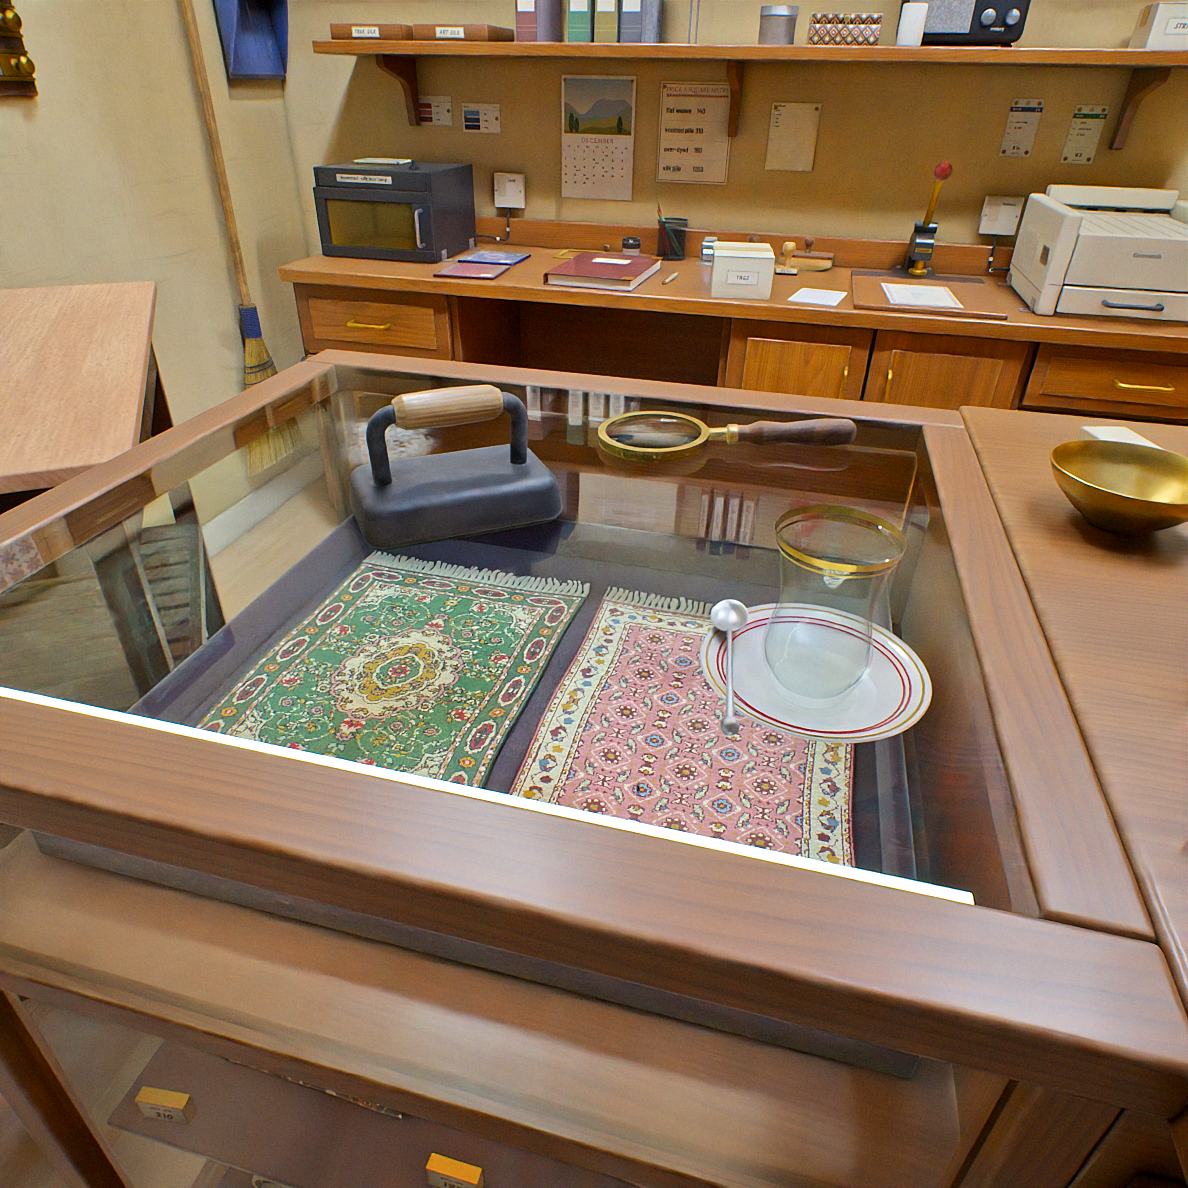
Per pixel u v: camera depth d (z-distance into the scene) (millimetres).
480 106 2196
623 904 302
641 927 294
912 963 284
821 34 1773
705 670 396
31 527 544
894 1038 282
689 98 2060
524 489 547
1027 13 1709
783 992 285
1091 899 308
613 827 334
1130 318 1676
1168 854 327
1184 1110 266
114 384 925
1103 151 1907
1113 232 1633
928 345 1738
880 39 1906
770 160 2085
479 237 2348
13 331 1106
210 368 2189
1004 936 294
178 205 1995
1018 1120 322
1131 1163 316
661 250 2165
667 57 1820
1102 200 1866
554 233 2289
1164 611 481
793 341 1803
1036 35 1831
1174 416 1688
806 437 687
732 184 2139
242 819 333
